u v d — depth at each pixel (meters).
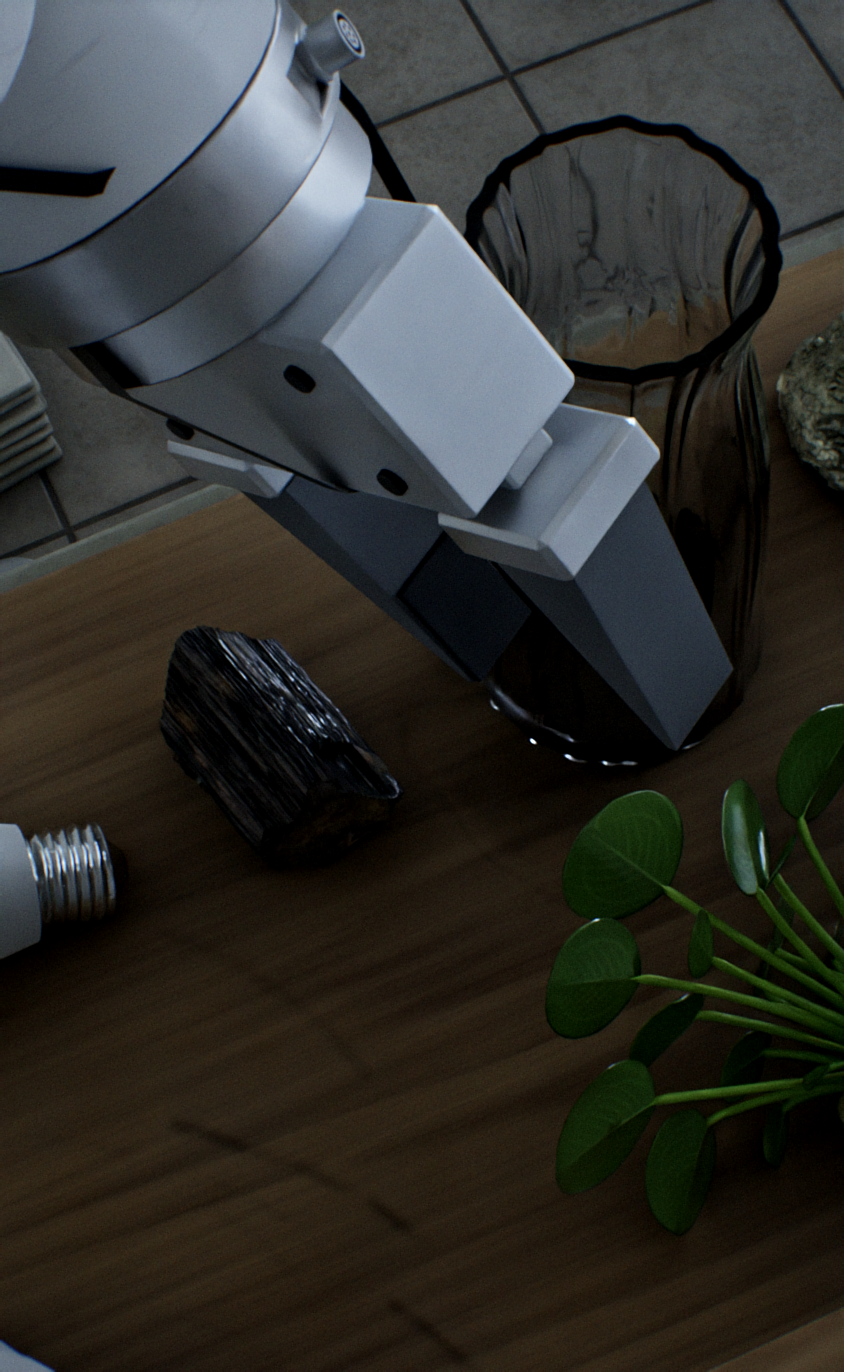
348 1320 0.694
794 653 0.760
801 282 0.807
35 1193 0.710
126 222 0.450
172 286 0.460
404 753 0.754
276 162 0.458
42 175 0.440
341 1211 0.705
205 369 0.507
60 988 0.732
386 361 0.469
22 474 1.751
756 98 1.850
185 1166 0.711
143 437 1.767
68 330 0.469
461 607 0.596
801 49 1.865
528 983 0.727
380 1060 0.720
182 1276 0.700
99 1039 0.726
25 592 0.779
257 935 0.735
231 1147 0.713
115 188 0.446
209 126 0.448
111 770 0.756
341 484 0.517
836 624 0.763
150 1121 0.717
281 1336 0.693
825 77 1.855
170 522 0.798
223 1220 0.705
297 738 0.707
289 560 0.779
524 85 1.863
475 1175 0.707
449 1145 0.710
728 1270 0.694
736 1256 0.695
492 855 0.741
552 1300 0.693
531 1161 0.708
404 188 0.511
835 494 0.779
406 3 1.895
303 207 0.469
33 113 0.434
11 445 1.720
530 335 0.488
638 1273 0.695
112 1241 0.704
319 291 0.472
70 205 0.446
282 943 0.734
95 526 1.744
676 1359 0.686
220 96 0.448
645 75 1.862
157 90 0.440
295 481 0.563
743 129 1.840
